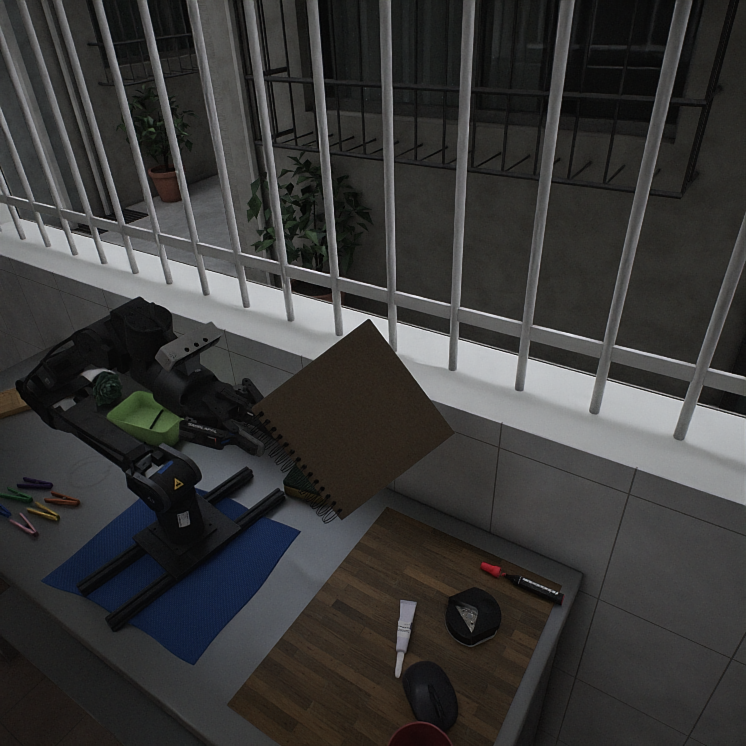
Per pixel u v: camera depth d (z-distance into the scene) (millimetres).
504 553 1013
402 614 906
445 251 3045
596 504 891
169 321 762
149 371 784
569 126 2514
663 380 2744
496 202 2759
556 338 896
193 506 994
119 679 1500
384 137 883
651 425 895
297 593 964
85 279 1429
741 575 813
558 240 2686
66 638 1601
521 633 888
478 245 2923
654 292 2566
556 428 899
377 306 3492
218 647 891
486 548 1023
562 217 2624
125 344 780
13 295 1671
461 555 1011
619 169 2334
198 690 838
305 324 1199
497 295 3005
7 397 1451
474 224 2878
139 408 1395
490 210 2796
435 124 2733
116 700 1456
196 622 927
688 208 2331
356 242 3338
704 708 980
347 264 3111
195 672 861
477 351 1088
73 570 1019
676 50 639
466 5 730
